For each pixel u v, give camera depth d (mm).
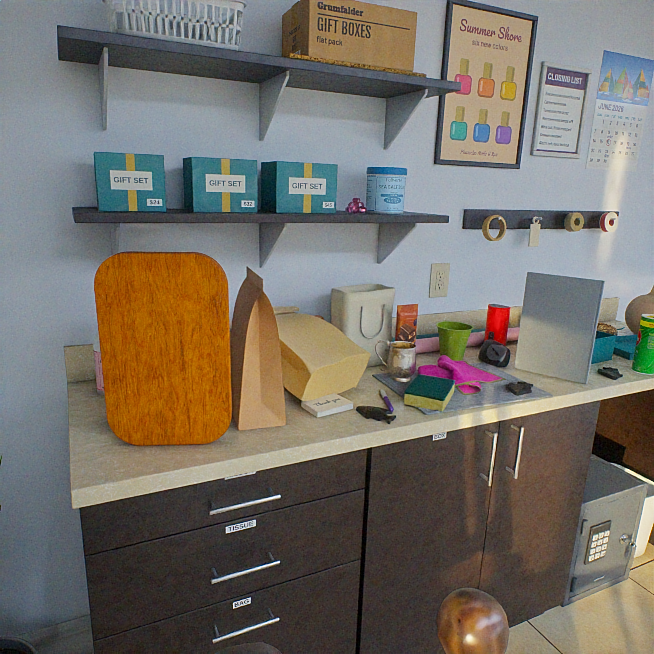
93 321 1430
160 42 1123
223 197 1324
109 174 1203
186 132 1413
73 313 1403
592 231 2177
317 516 1238
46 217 1321
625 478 1970
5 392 1380
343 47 1312
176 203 1446
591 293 1488
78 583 1596
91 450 1075
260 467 1091
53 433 1457
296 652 1316
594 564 1926
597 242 2206
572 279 1512
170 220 1221
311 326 1410
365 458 1257
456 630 277
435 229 1837
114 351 1040
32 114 1256
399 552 1385
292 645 1304
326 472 1217
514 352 1827
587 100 1968
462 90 1739
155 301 1020
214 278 1017
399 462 1306
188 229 1477
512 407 1375
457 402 1369
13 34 1203
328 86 1467
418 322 1883
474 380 1486
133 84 1331
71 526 1544
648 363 1634
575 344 1540
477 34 1711
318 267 1680
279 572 1230
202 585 1148
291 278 1649
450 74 1705
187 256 1002
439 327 1687
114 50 1137
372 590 1377
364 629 1400
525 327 1619
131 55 1178
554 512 1634
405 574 1415
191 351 1053
